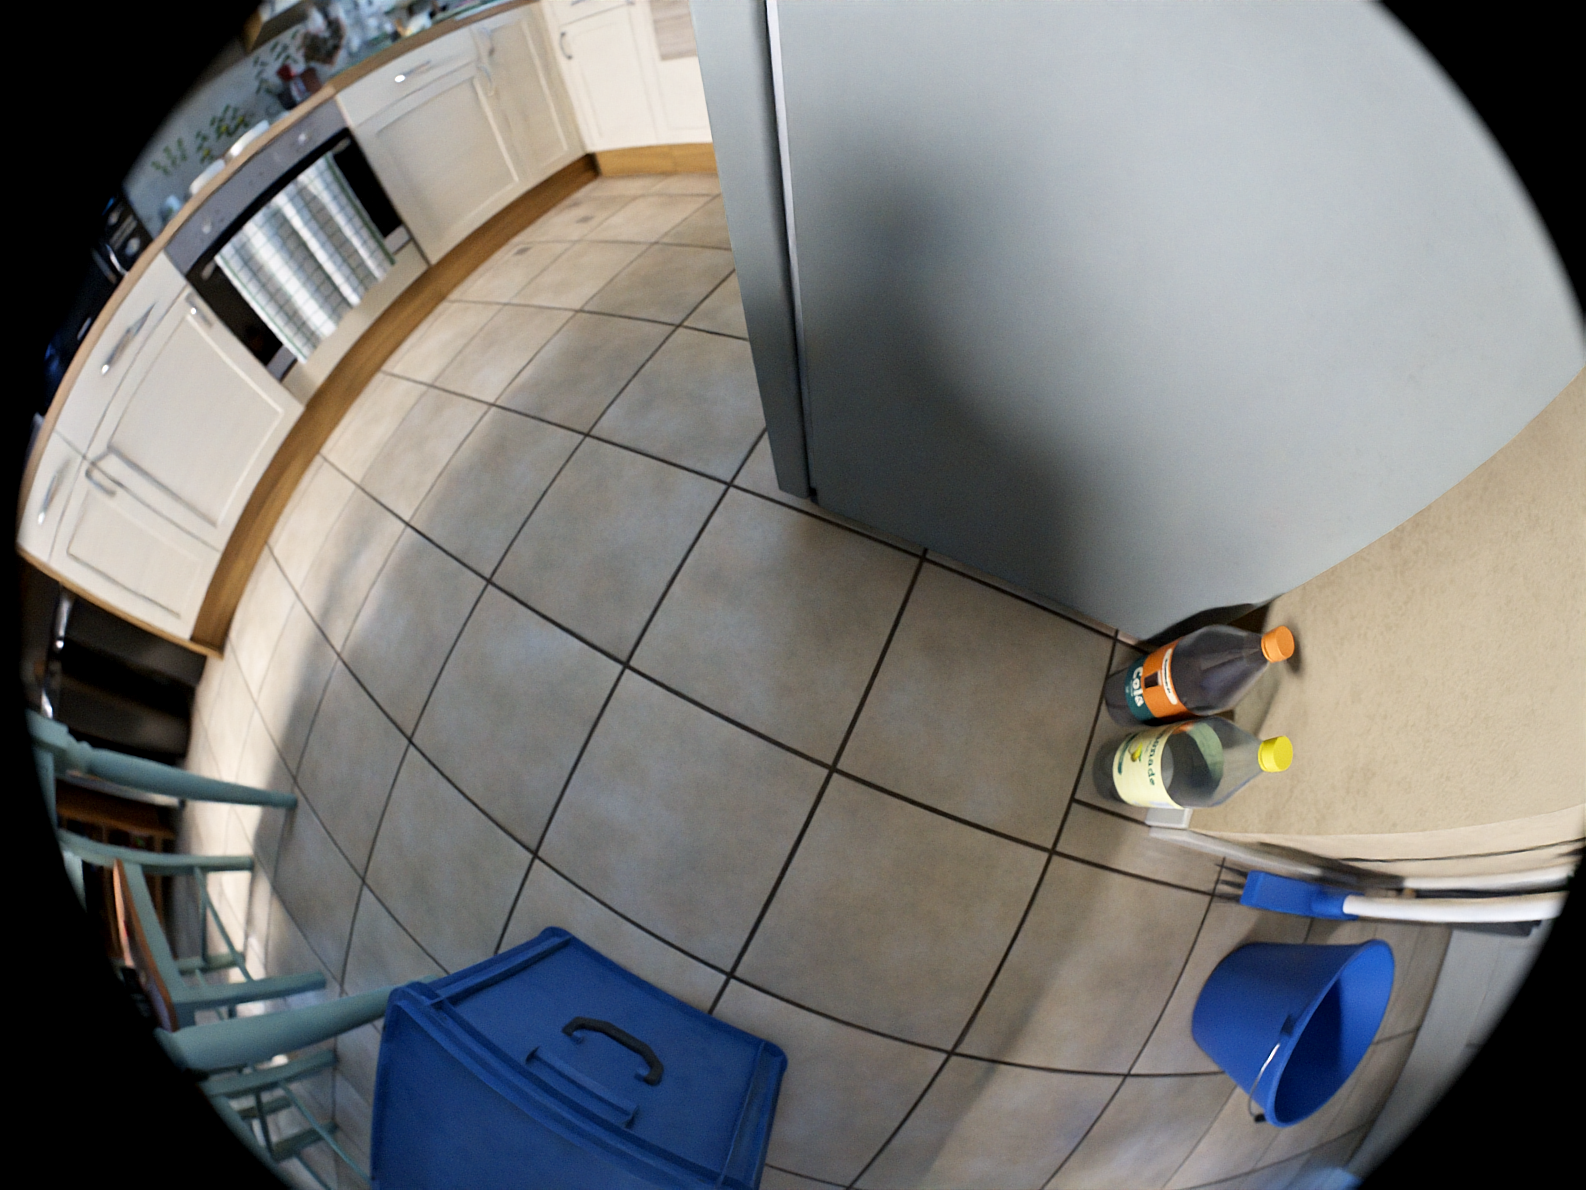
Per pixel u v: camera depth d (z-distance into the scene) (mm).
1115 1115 348
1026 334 310
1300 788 305
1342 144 68
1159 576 474
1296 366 198
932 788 593
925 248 282
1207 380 255
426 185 794
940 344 357
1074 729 611
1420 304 95
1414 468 171
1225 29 60
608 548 739
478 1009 275
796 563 718
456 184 885
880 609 688
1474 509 145
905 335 364
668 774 609
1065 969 479
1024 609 680
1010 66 142
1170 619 532
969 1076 422
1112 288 241
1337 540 276
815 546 727
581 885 546
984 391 381
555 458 816
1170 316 233
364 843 541
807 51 169
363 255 721
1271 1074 184
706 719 636
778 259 340
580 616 697
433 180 804
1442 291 75
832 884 550
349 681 658
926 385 406
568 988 400
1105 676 638
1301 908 295
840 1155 369
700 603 699
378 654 679
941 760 606
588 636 685
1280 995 273
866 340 387
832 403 485
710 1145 236
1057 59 127
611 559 731
